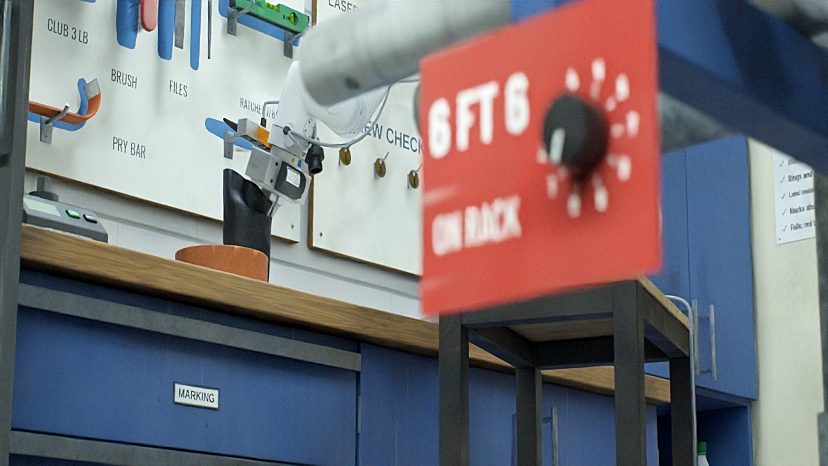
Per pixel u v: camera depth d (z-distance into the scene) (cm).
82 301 205.1
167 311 219.5
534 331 253.9
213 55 309.4
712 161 380.8
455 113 74.6
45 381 202.0
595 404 300.6
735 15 84.2
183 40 297.1
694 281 366.5
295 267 322.7
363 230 337.8
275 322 236.5
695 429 233.0
